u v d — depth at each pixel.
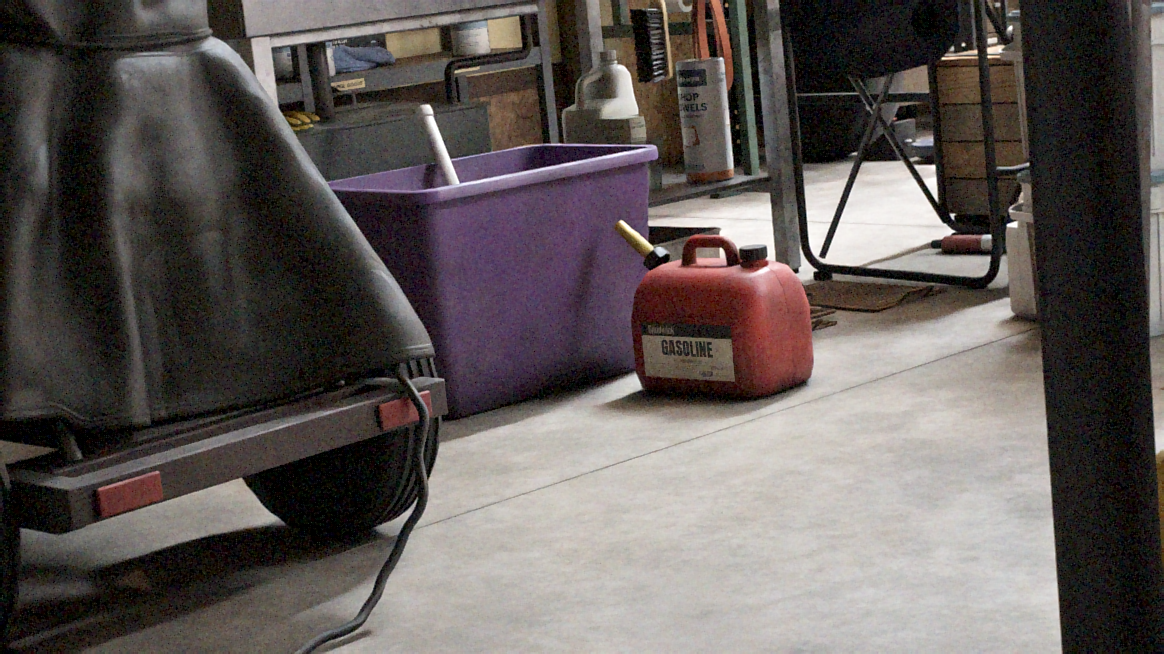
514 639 2.696
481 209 3.925
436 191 3.835
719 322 3.855
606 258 4.135
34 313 2.690
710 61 5.060
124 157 2.788
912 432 3.524
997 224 4.652
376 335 2.928
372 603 2.789
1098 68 0.677
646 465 3.488
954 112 5.341
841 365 4.086
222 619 2.904
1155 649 0.713
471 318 3.943
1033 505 3.044
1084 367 0.695
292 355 2.931
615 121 5.126
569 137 5.291
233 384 2.904
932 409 3.666
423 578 2.995
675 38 7.624
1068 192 0.686
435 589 2.938
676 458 3.513
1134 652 0.710
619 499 3.299
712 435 3.643
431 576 3.000
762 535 3.033
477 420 3.939
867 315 4.548
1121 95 0.681
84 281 2.746
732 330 3.840
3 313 2.646
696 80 5.064
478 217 3.923
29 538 3.432
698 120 5.081
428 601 2.888
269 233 2.944
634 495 3.313
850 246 5.473
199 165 2.878
